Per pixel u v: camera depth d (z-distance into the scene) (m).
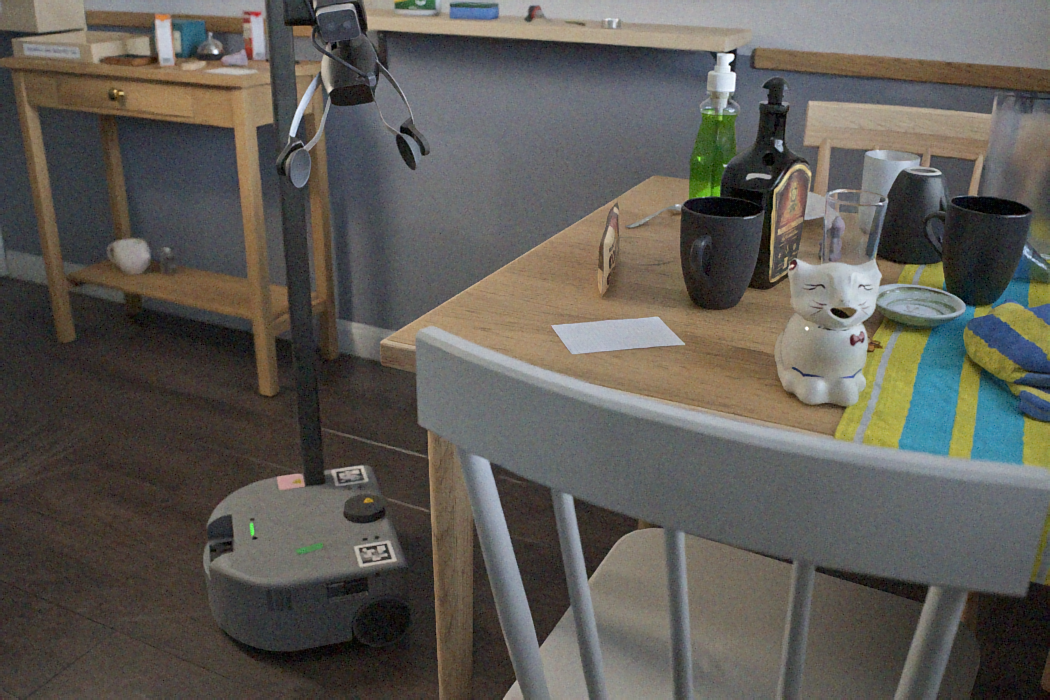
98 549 1.888
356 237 2.631
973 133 1.585
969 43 1.828
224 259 2.875
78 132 2.967
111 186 2.872
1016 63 1.804
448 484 1.019
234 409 2.447
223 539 1.733
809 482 0.548
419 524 1.988
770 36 1.985
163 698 1.524
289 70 1.529
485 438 0.666
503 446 0.656
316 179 2.526
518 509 2.044
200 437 2.311
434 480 1.025
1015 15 1.777
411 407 2.471
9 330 2.902
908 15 1.858
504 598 0.790
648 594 1.054
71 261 3.187
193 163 2.800
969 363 0.915
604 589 1.061
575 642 0.981
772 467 0.553
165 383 2.580
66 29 2.742
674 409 0.582
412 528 1.974
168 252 2.736
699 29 1.967
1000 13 1.787
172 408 2.447
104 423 2.368
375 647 1.645
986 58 1.823
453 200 2.456
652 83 2.128
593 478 0.616
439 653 1.120
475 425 0.669
